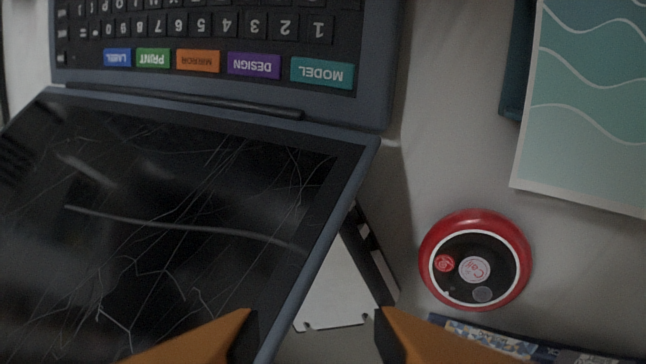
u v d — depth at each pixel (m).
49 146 0.226
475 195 0.218
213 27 0.215
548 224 0.207
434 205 0.230
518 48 0.173
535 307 0.231
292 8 0.194
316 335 0.316
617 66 0.144
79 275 0.154
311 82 0.206
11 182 0.205
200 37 0.221
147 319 0.139
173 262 0.157
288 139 0.204
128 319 0.139
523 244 0.199
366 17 0.182
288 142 0.202
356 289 0.235
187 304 0.144
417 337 0.072
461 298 0.227
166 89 0.248
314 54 0.201
